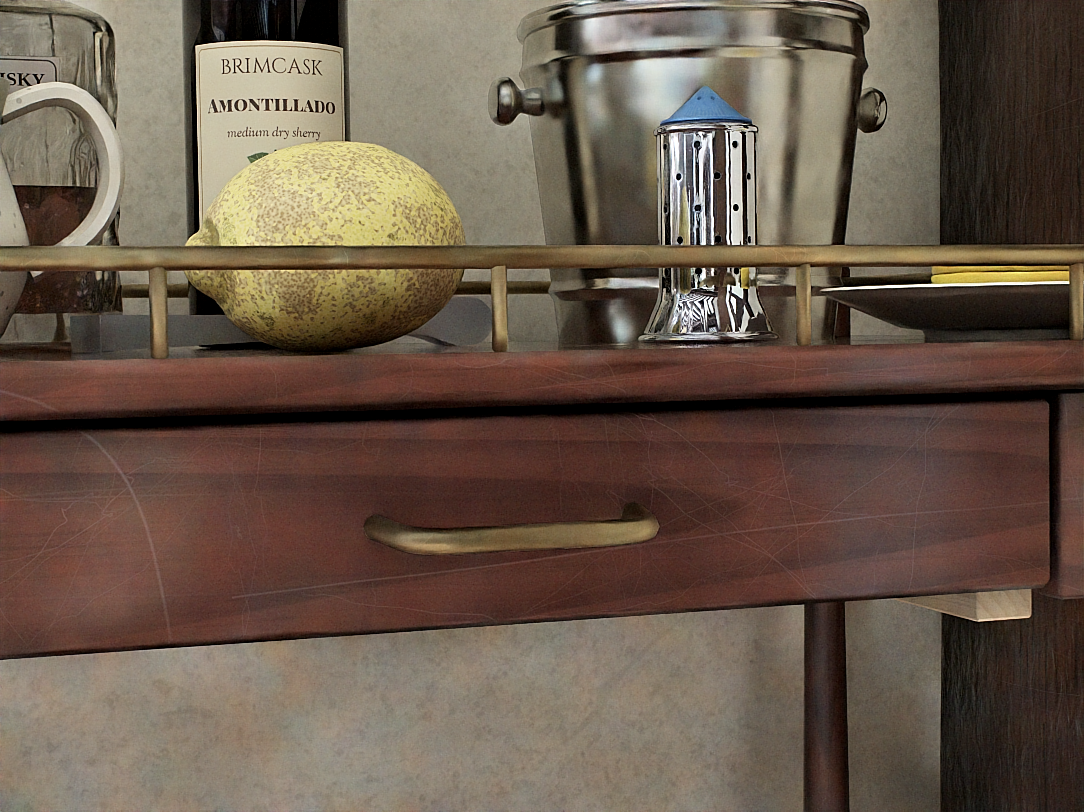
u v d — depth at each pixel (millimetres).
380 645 1033
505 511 566
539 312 1057
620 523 545
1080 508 633
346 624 551
